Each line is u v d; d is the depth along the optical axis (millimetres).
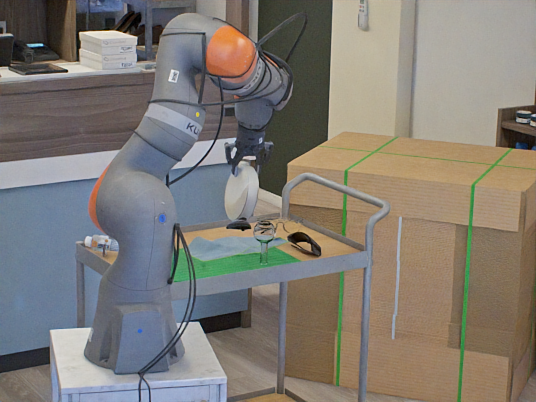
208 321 5533
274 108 3504
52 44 6805
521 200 4614
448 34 6130
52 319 5114
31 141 4866
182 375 3080
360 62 6584
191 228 4122
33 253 5007
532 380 5137
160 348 3079
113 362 3091
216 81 3291
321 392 4970
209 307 5495
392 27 6333
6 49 5049
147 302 3099
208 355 3205
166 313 3143
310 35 7091
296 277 3784
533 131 5401
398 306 4870
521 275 4712
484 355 4783
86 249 3845
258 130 3570
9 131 4811
